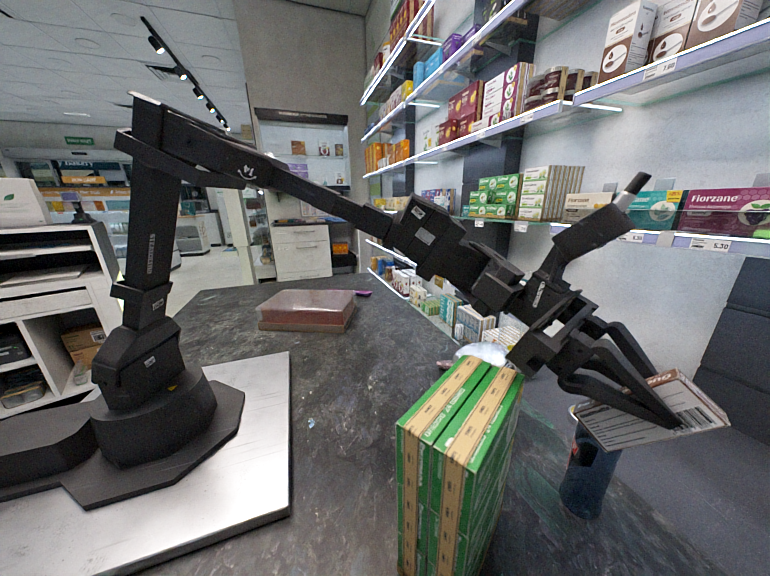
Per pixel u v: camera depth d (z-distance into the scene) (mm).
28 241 1571
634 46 552
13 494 308
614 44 573
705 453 520
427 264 291
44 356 1380
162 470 331
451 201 1469
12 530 280
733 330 556
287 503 300
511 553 267
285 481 324
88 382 1534
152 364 358
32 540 271
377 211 273
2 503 306
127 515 292
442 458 172
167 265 330
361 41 2733
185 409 361
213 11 2566
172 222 312
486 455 171
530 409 451
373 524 294
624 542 274
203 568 261
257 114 2423
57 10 2515
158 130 228
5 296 1228
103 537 272
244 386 495
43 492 317
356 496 322
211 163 233
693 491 453
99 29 2794
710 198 463
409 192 2079
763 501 436
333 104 2820
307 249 2758
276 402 454
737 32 406
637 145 733
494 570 255
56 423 349
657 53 557
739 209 434
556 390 699
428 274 296
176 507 298
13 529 281
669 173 678
